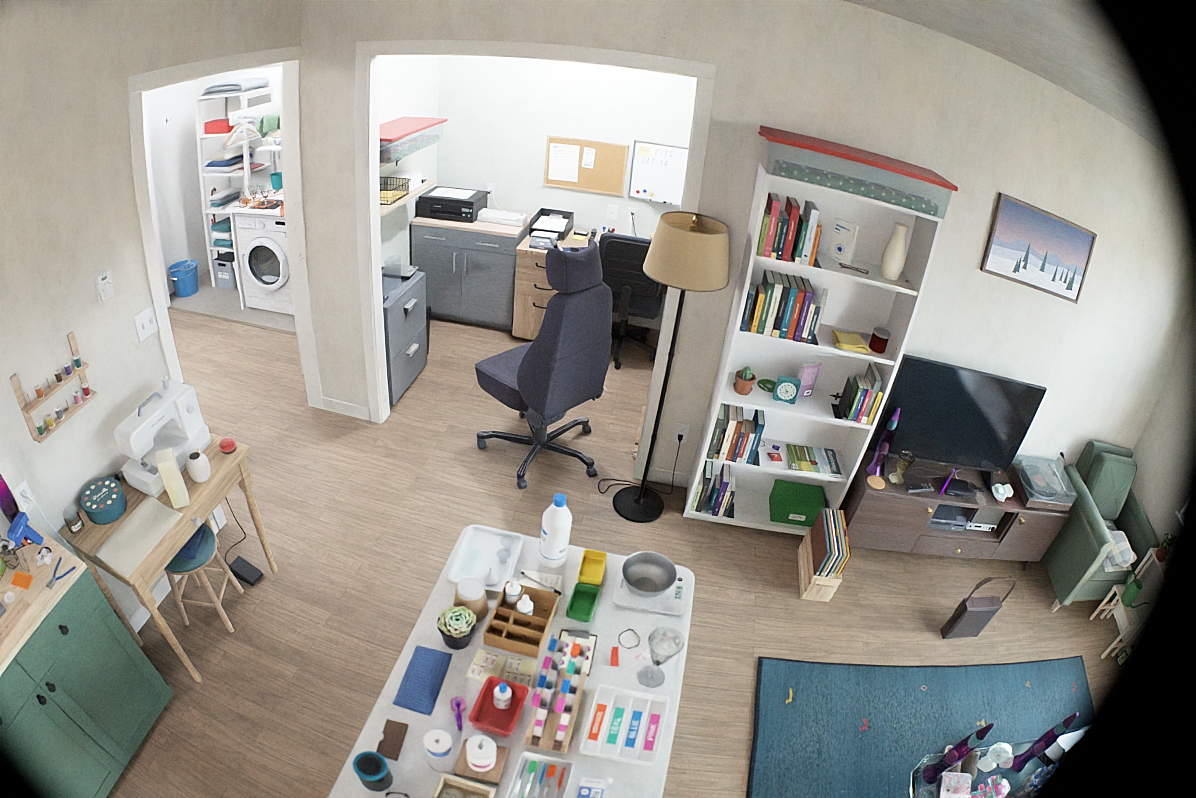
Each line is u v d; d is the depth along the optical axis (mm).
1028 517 2363
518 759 1258
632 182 4397
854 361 2671
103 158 1650
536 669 1511
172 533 1771
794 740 1902
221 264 5145
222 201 4764
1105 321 2132
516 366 3324
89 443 1821
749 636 2411
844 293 2534
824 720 1970
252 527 2778
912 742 1779
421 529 2913
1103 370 2246
